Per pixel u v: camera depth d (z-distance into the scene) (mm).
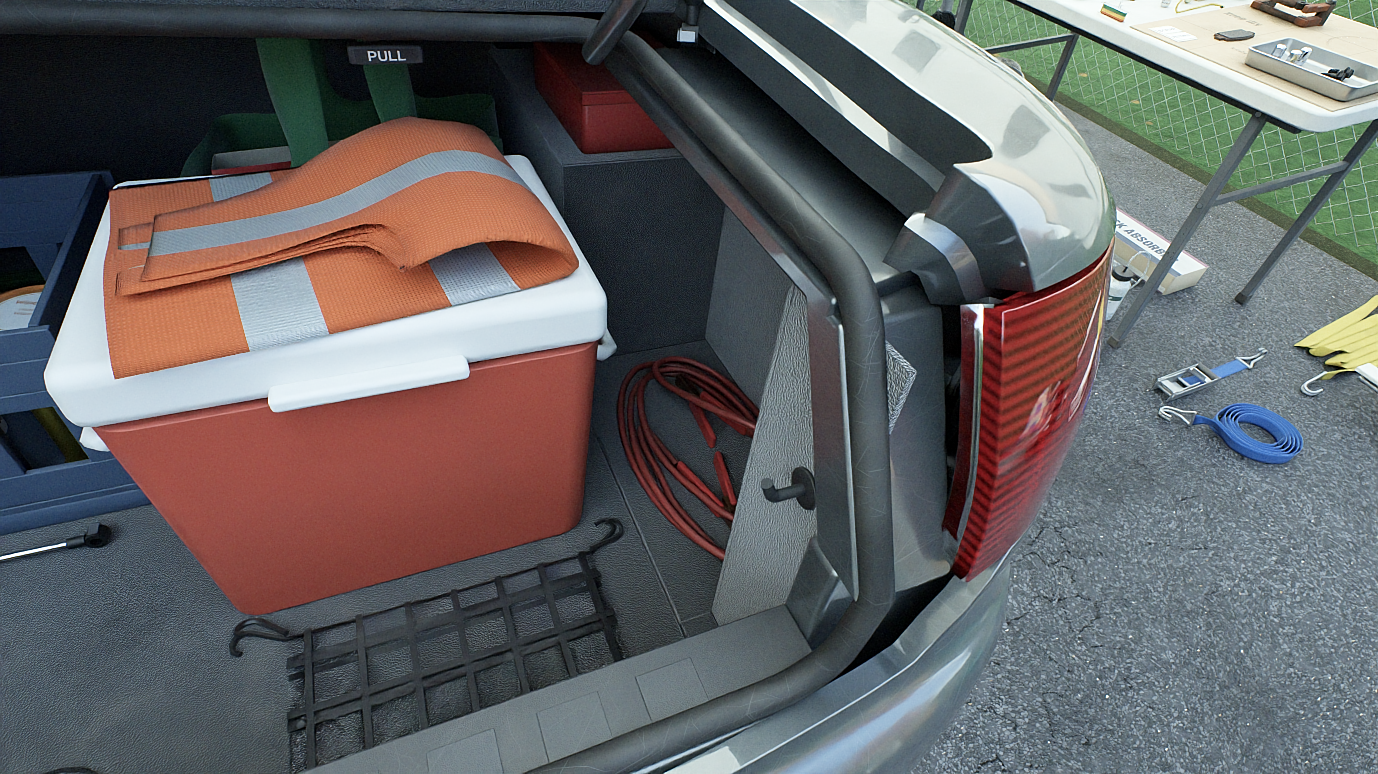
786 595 548
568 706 432
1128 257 2207
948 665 500
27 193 789
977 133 378
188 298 476
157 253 508
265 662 637
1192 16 1720
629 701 440
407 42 582
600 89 791
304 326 483
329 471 573
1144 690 1308
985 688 1307
